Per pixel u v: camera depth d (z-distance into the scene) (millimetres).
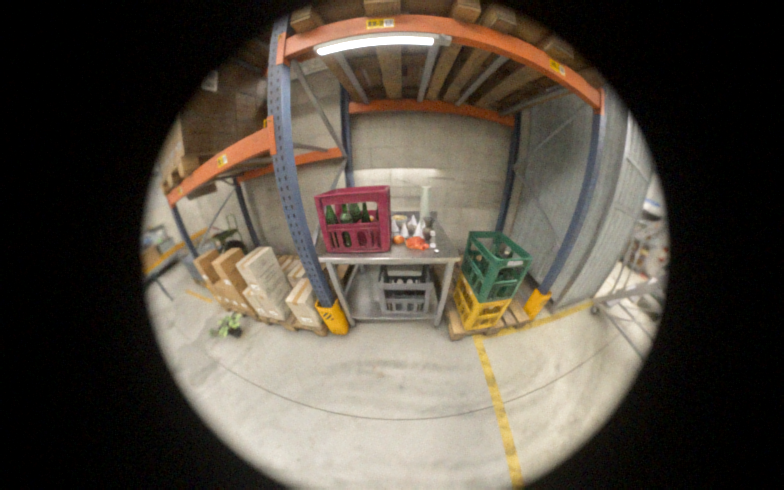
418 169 1573
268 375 709
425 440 495
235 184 1326
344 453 394
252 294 900
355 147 1421
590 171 498
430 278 1060
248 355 787
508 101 923
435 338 1158
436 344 1108
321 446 401
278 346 953
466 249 1084
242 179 1297
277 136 444
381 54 446
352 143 1395
